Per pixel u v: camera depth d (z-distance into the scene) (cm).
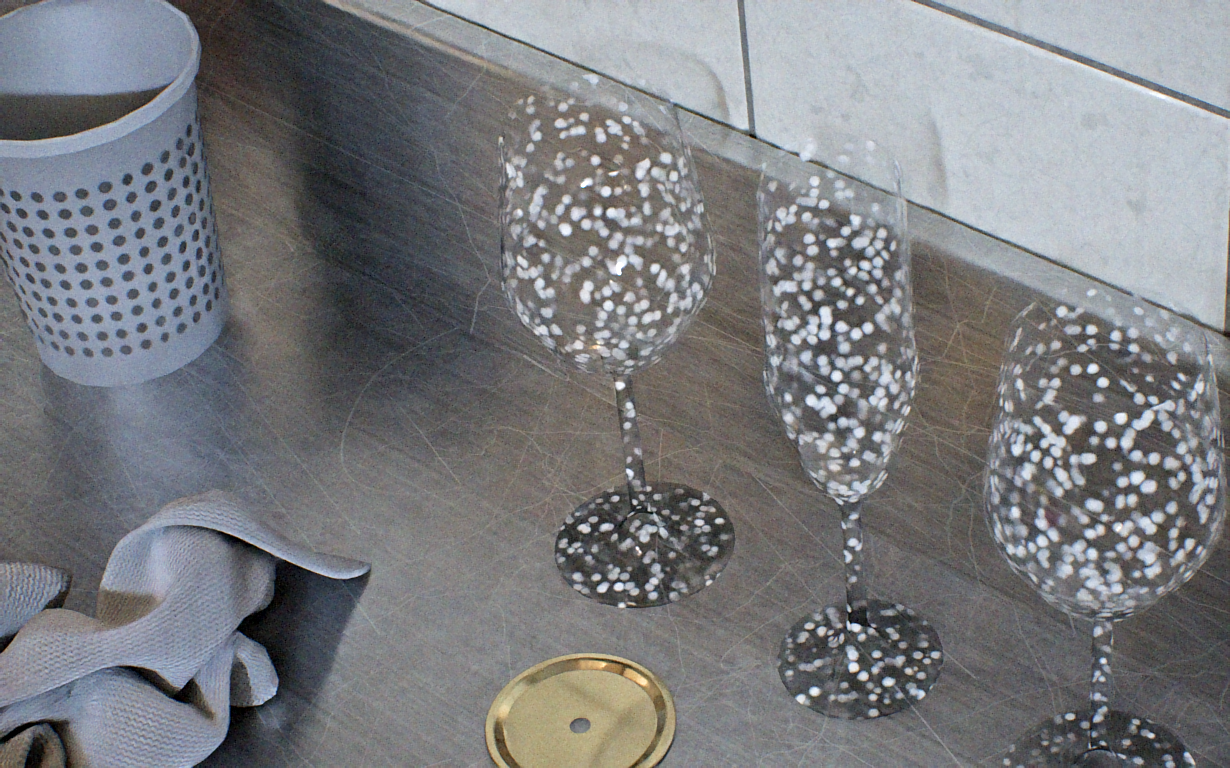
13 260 112.8
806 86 96.2
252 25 114.7
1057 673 97.9
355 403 113.6
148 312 113.9
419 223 114.2
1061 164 89.6
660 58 101.0
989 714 96.8
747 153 98.3
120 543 99.4
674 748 97.1
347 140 114.5
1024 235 92.7
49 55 115.6
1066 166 89.5
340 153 115.5
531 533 106.4
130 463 112.1
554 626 102.4
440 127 109.2
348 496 109.2
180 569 96.9
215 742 96.7
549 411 111.9
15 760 95.7
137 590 100.2
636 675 99.8
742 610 102.0
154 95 116.5
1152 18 83.2
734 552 104.5
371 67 110.2
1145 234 88.7
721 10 97.1
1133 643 97.1
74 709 98.4
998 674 98.2
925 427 98.5
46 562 108.0
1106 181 88.6
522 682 100.1
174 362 116.2
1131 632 96.8
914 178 95.0
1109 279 91.1
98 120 117.9
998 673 98.2
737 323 102.8
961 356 94.9
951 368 95.6
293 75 114.6
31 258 111.8
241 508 100.3
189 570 96.8
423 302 117.5
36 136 117.1
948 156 93.1
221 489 110.3
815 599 102.1
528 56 104.7
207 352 117.2
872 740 96.4
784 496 106.6
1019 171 91.1
